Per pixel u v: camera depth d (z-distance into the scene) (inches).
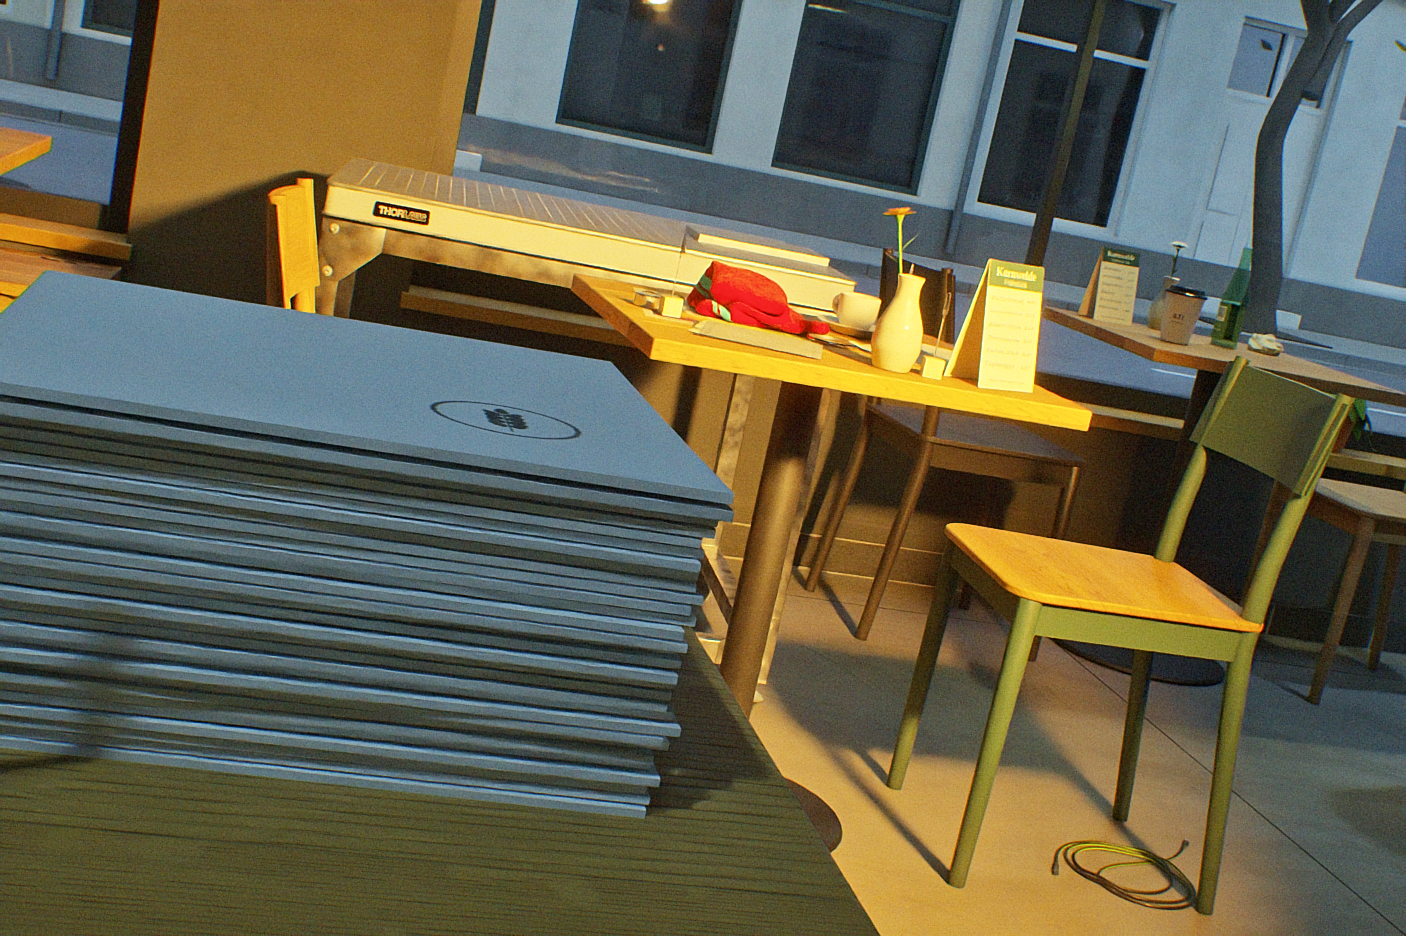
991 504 163.92
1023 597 98.54
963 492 170.59
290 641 10.97
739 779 12.75
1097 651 158.10
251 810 10.61
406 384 12.74
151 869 9.64
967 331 93.71
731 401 148.88
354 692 11.05
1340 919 108.99
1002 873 105.22
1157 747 136.10
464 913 9.88
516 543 11.08
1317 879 115.01
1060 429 171.12
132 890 9.37
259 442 10.55
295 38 148.13
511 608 11.13
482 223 115.39
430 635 11.15
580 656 11.38
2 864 9.36
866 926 10.77
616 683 11.53
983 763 100.30
